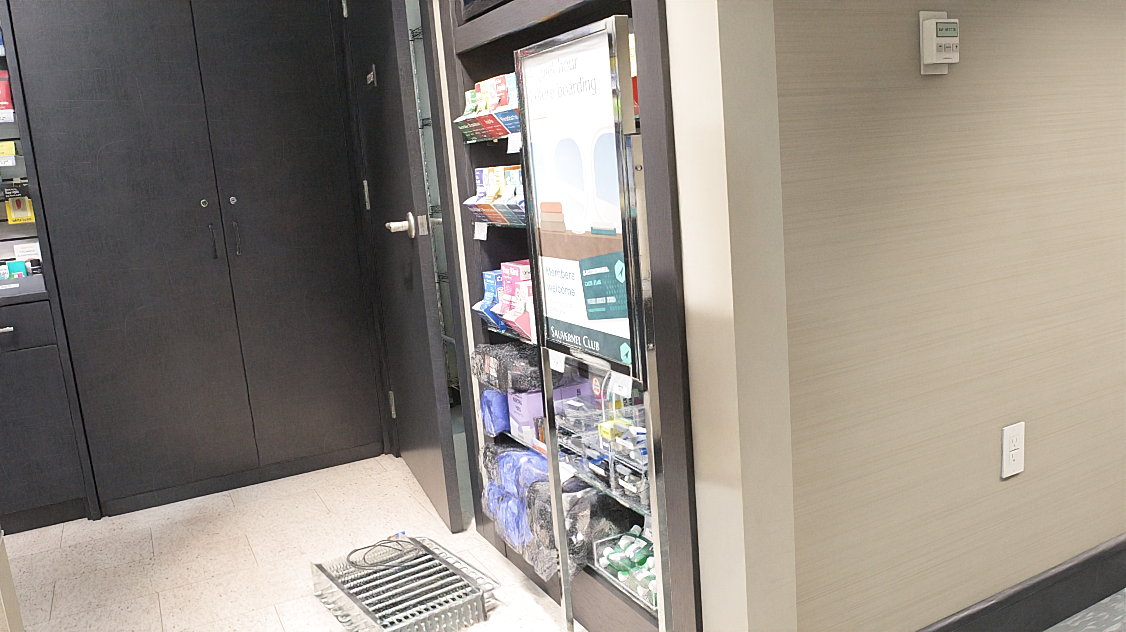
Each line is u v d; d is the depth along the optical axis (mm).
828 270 1618
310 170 3523
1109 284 2041
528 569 2567
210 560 2876
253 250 3459
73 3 3065
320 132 3522
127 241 3245
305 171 3514
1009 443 1926
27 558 3000
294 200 3508
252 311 3486
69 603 2637
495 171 2352
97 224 3191
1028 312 1909
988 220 1809
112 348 3265
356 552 2852
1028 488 1990
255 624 2430
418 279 2815
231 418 3499
